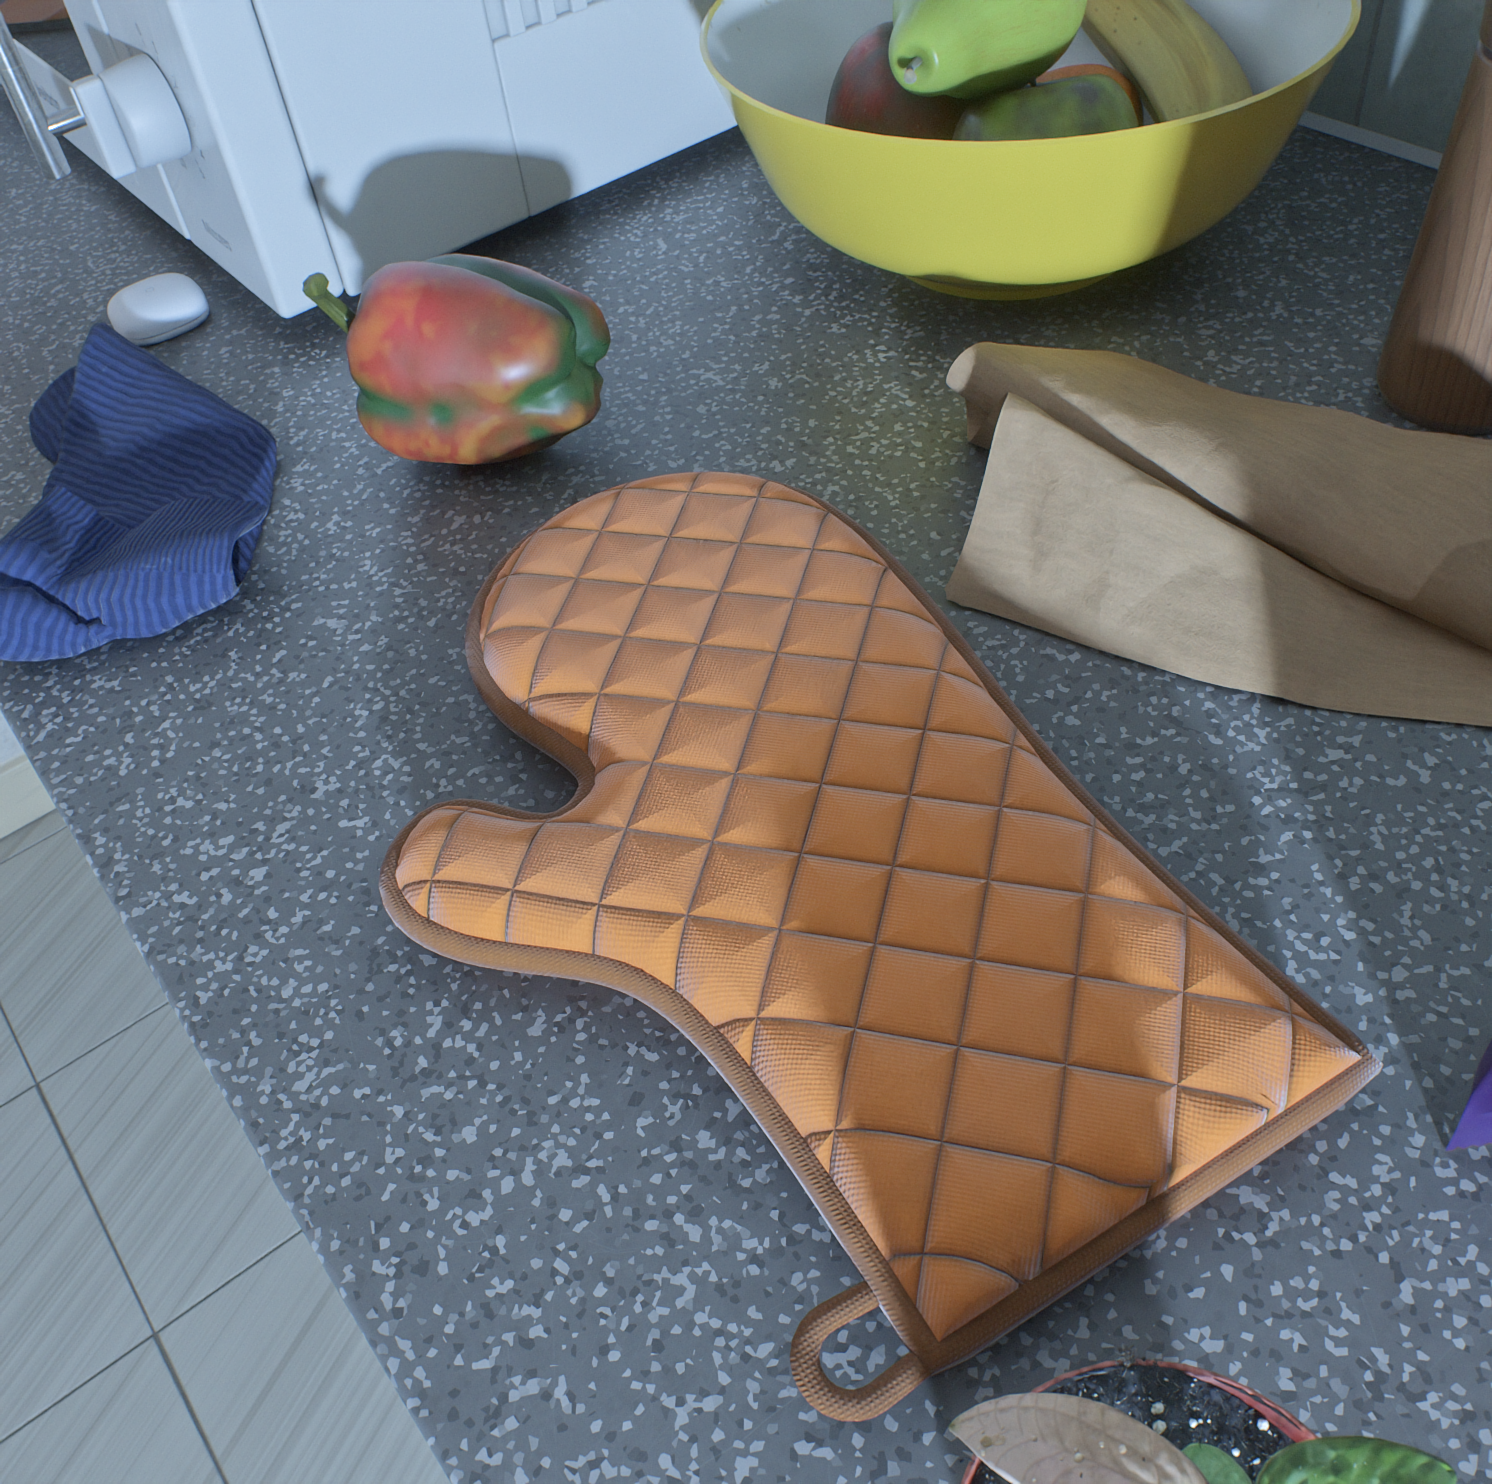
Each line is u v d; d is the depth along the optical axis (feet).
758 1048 1.061
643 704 1.303
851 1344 0.975
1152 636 1.385
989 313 1.869
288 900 1.307
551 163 2.092
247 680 1.527
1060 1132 0.969
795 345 1.868
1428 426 1.596
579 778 1.301
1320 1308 0.955
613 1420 0.957
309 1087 1.166
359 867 1.325
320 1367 4.013
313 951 1.263
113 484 1.786
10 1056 4.876
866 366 1.814
